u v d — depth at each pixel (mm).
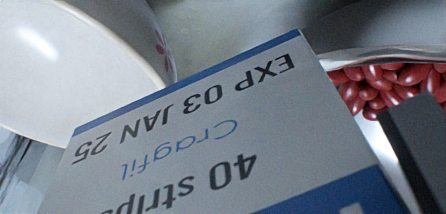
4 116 272
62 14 263
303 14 231
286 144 88
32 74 276
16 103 275
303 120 92
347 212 68
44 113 278
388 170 269
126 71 265
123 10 186
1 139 469
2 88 272
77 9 170
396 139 56
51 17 264
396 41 137
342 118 87
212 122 107
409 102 61
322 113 91
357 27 161
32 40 270
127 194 97
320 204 71
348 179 73
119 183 103
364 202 68
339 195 71
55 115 278
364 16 164
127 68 264
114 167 110
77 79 277
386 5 164
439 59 136
